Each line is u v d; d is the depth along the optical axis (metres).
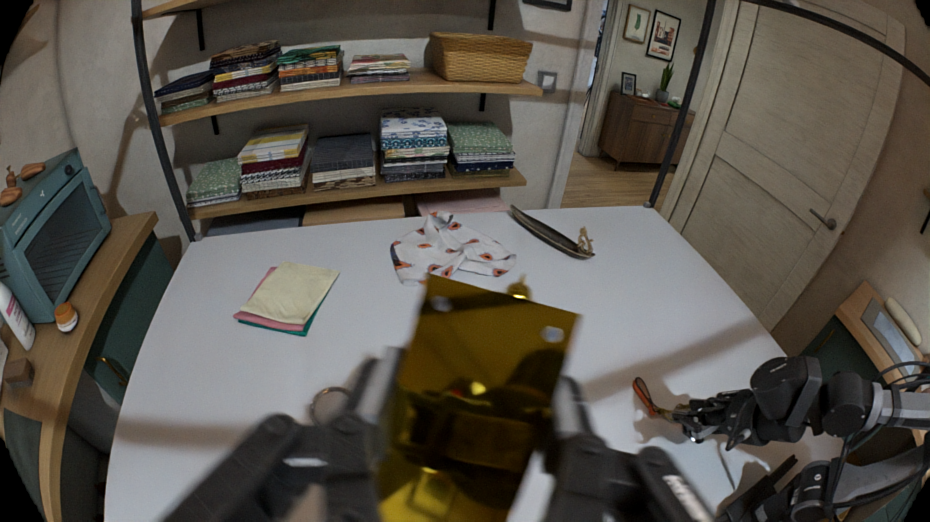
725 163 1.580
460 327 0.102
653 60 3.163
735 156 1.494
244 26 0.823
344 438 0.076
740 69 1.326
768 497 0.346
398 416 0.101
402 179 1.080
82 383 0.452
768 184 1.316
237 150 1.077
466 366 0.100
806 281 1.139
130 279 0.684
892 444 0.568
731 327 0.701
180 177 1.042
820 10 0.754
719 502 0.382
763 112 1.269
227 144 1.048
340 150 1.042
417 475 0.097
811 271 1.111
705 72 3.400
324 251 0.796
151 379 0.450
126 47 0.658
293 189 0.974
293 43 0.923
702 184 1.763
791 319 1.334
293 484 0.075
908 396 0.137
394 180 1.073
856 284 0.953
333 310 0.660
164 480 0.323
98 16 0.513
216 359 0.523
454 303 0.103
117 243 0.659
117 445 0.327
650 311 0.732
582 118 5.078
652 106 3.042
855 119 0.781
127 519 0.238
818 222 1.059
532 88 0.959
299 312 0.622
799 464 0.402
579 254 0.836
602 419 0.522
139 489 0.290
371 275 0.749
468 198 1.295
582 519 0.056
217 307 0.617
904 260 0.680
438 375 0.101
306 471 0.075
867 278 0.891
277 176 0.928
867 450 0.723
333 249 0.805
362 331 0.629
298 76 0.793
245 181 0.898
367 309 0.673
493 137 1.137
